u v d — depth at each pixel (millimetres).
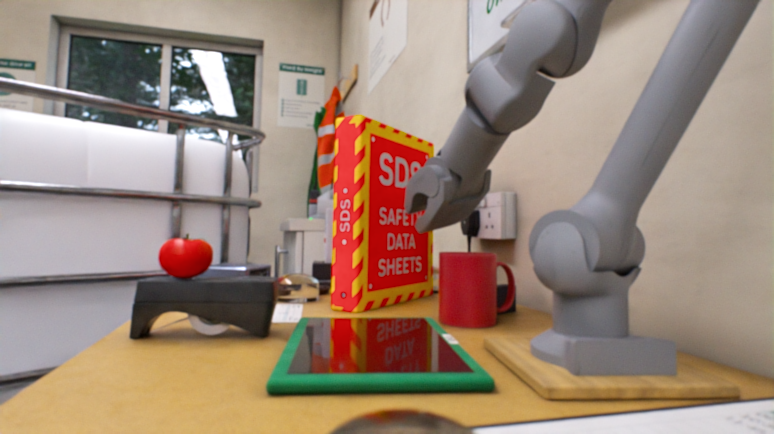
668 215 504
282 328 558
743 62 429
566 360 372
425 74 1314
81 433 263
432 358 392
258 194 2769
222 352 444
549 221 396
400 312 687
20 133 1008
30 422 276
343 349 417
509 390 350
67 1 2554
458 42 1089
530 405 320
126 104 1119
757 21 417
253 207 1492
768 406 316
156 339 491
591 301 387
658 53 524
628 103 566
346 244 692
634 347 360
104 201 1111
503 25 758
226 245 1309
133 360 411
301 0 2918
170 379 361
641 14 550
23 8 2492
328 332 486
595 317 385
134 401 313
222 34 2771
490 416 299
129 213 1150
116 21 2616
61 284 1017
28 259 1001
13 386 974
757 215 412
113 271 1120
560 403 325
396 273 772
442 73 1184
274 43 2853
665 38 515
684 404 327
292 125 2849
